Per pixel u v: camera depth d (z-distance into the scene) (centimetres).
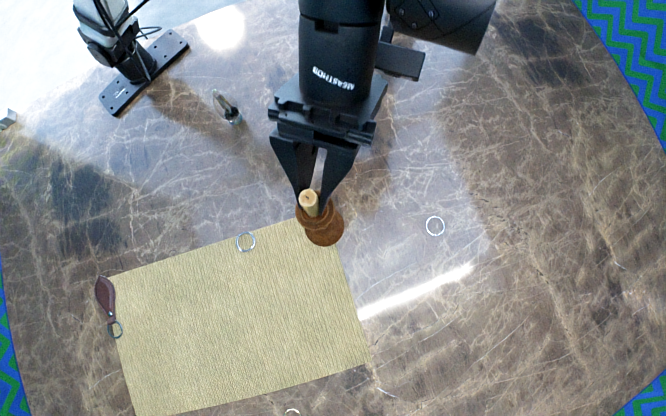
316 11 15.1
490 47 48.9
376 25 16.5
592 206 42.9
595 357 37.8
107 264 40.1
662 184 44.1
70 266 39.8
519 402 36.7
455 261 41.0
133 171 43.2
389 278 40.4
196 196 42.5
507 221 42.2
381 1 15.5
